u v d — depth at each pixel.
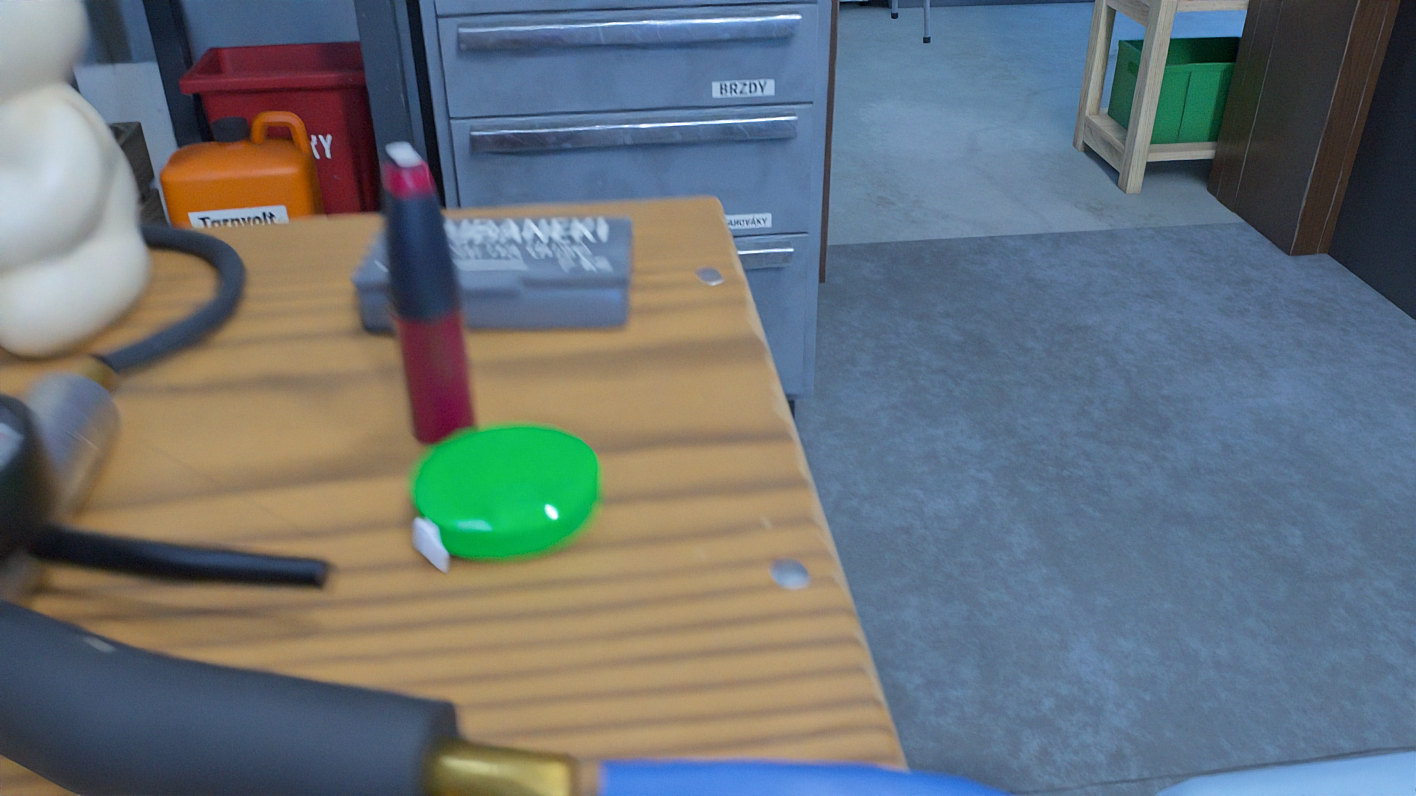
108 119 1.827
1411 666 1.294
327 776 0.209
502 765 0.213
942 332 1.959
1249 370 1.846
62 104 0.370
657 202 0.494
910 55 3.371
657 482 0.323
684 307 0.412
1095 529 1.508
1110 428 1.708
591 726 0.249
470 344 0.391
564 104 1.384
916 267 2.173
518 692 0.257
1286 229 2.204
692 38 1.335
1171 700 1.256
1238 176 2.353
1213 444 1.671
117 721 0.216
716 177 1.456
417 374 0.323
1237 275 2.136
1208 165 2.612
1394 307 2.026
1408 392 1.786
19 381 0.372
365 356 0.384
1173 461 1.636
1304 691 1.264
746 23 1.334
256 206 1.494
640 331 0.397
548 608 0.280
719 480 0.324
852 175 2.571
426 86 1.780
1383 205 2.043
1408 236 1.985
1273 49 2.203
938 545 1.484
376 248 0.406
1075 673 1.292
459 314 0.321
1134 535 1.497
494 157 1.408
